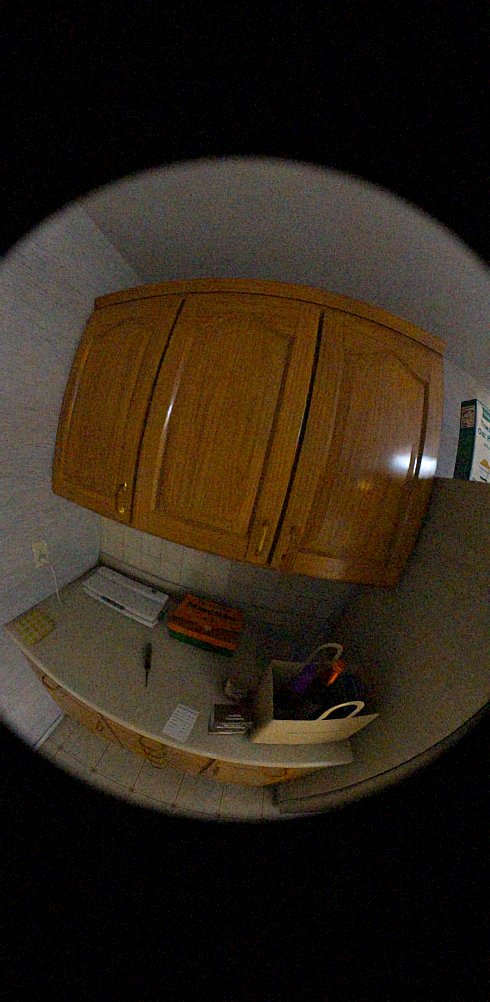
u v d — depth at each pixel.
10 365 0.286
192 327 0.426
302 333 0.395
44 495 0.542
